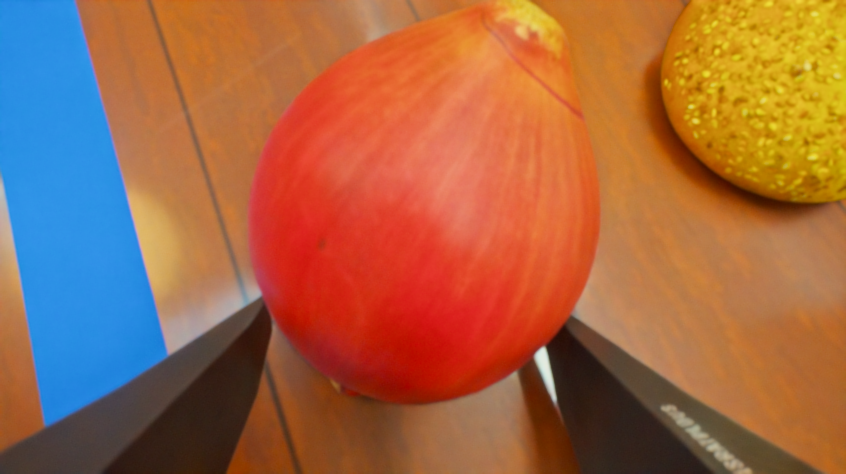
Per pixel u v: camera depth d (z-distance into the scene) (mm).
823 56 115
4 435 127
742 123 124
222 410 87
